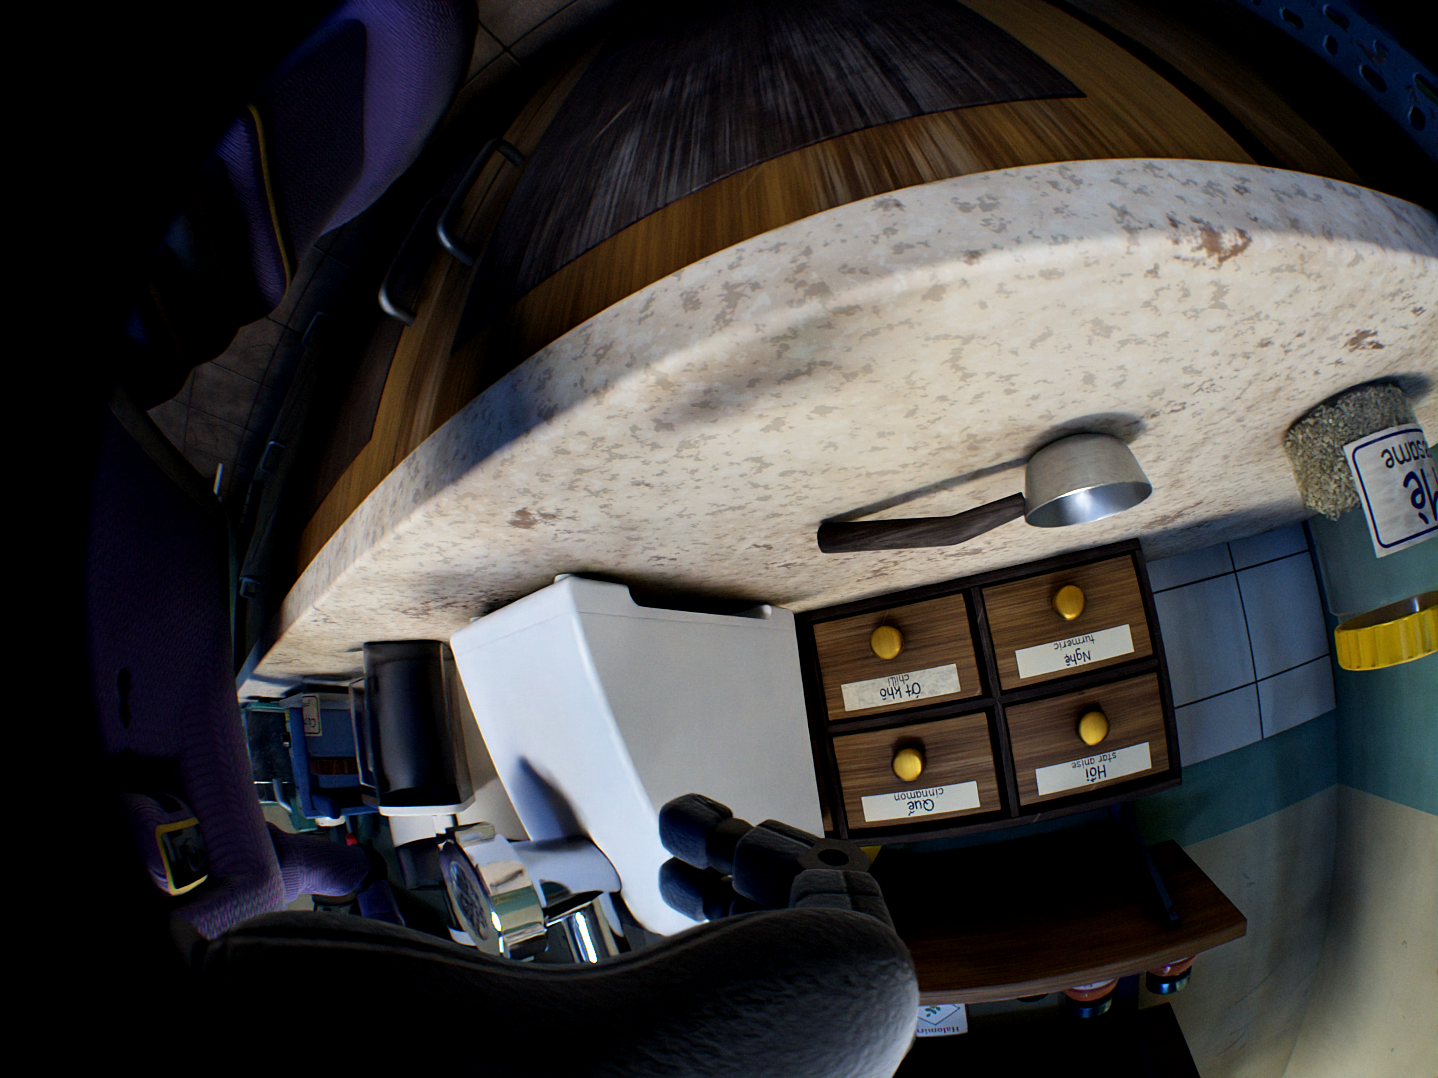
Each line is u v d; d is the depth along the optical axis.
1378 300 0.079
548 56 0.346
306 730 0.332
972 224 0.090
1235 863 0.493
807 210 0.122
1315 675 0.492
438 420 0.163
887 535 0.218
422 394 0.176
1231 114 0.093
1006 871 0.587
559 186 0.174
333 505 0.208
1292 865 0.460
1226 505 0.342
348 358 0.265
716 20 0.193
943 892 0.561
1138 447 0.200
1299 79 0.080
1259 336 0.112
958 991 0.334
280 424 0.457
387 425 0.187
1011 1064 0.438
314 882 0.268
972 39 0.122
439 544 0.159
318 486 0.231
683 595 0.328
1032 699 0.447
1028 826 0.590
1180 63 0.101
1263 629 0.528
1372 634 0.143
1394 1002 0.162
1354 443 0.142
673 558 0.247
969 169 0.110
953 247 0.091
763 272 0.102
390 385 0.198
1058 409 0.158
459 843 0.173
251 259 0.131
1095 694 0.397
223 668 0.168
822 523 0.238
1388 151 0.064
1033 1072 0.408
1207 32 0.098
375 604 0.202
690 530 0.213
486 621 0.245
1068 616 0.389
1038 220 0.087
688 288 0.108
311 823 0.518
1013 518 0.199
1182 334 0.115
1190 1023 0.447
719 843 0.104
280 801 0.463
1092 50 0.108
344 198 0.262
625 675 0.234
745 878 0.099
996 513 0.199
